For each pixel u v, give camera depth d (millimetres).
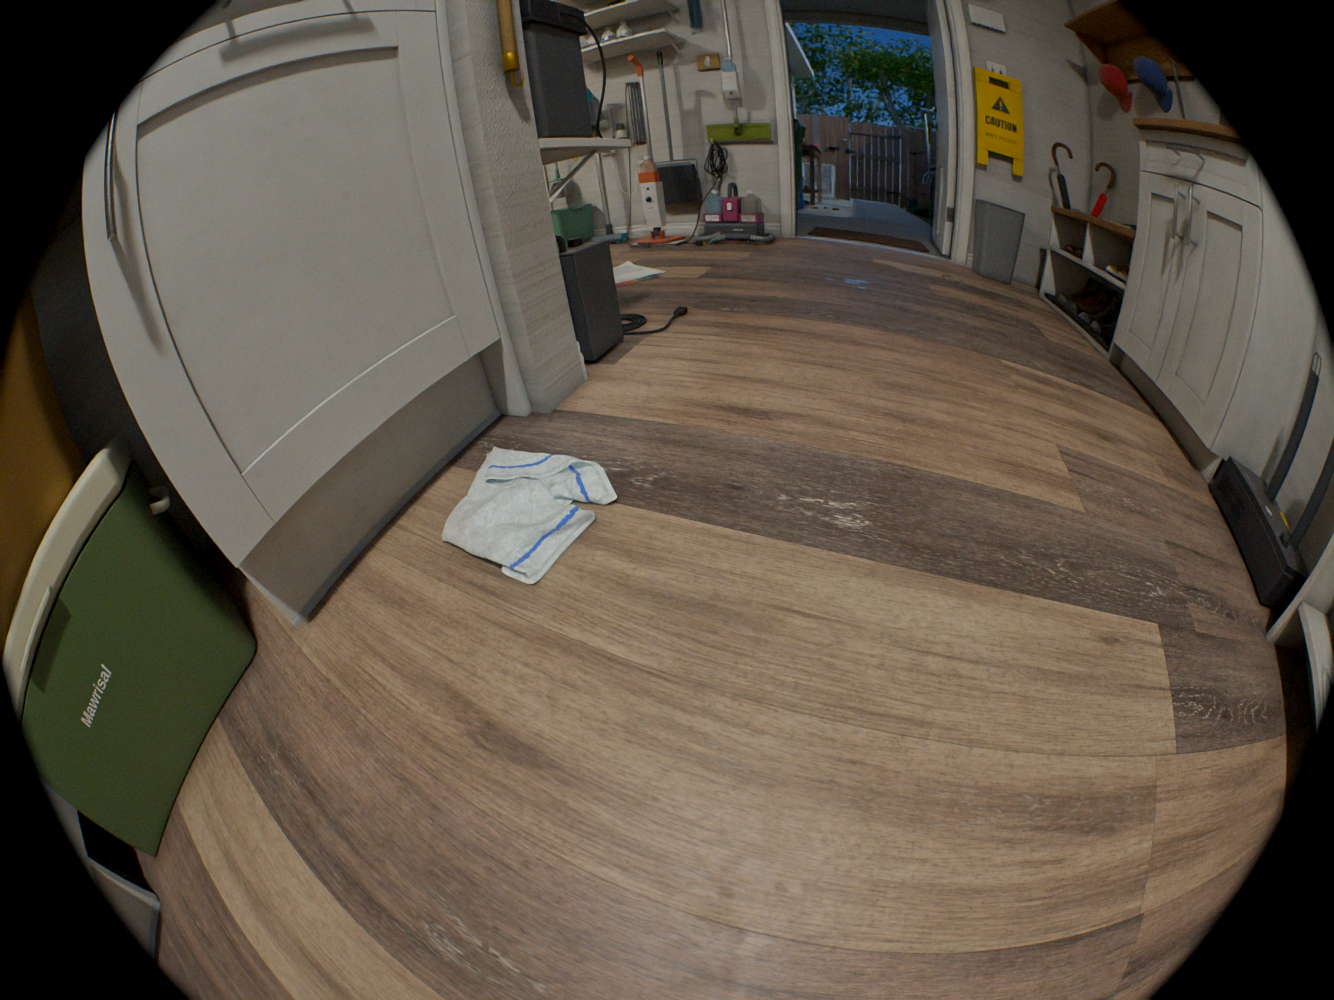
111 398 246
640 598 420
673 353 840
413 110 297
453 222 443
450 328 506
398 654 385
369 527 516
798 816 256
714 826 259
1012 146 1029
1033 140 952
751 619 390
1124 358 766
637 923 205
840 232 2217
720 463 562
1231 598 224
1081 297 1117
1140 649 261
